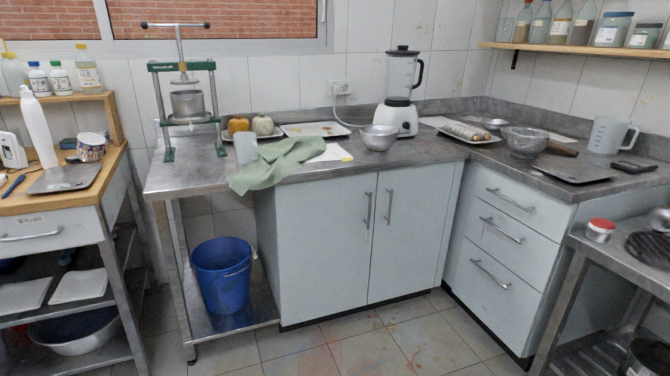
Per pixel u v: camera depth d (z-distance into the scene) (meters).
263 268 1.833
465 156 1.437
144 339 1.581
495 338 1.564
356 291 1.580
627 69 1.403
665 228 1.061
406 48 1.481
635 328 1.429
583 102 1.579
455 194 1.540
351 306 1.609
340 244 1.438
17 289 1.247
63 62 1.378
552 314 1.215
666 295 0.869
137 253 1.796
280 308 1.491
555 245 1.163
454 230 1.673
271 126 1.584
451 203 1.555
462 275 1.631
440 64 1.936
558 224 1.143
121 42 1.445
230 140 1.500
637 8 1.346
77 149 1.242
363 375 1.417
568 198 1.074
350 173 1.286
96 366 1.289
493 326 1.484
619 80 1.434
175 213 1.693
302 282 1.453
